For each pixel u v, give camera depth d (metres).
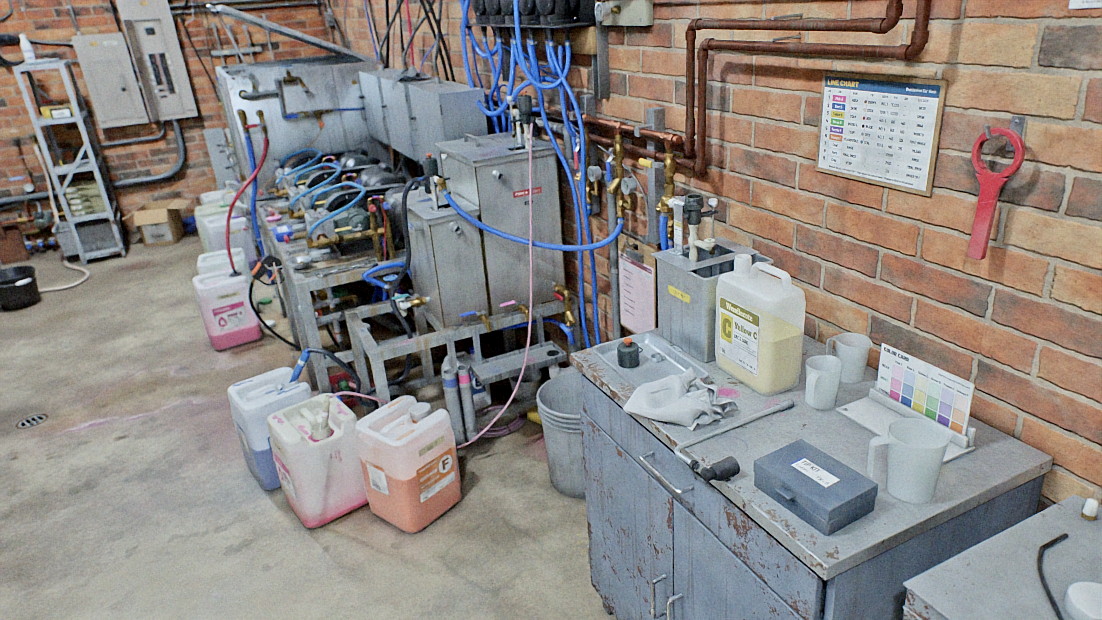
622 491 1.790
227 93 4.076
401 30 4.269
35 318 4.719
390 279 2.907
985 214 1.296
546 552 2.420
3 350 4.288
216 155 6.463
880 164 1.522
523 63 2.444
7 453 3.247
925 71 1.389
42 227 5.917
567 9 2.366
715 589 1.489
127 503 2.843
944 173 1.403
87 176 5.839
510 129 3.072
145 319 4.564
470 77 3.080
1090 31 1.130
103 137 6.111
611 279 2.624
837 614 1.208
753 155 1.872
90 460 3.142
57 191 5.442
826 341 1.794
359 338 2.783
